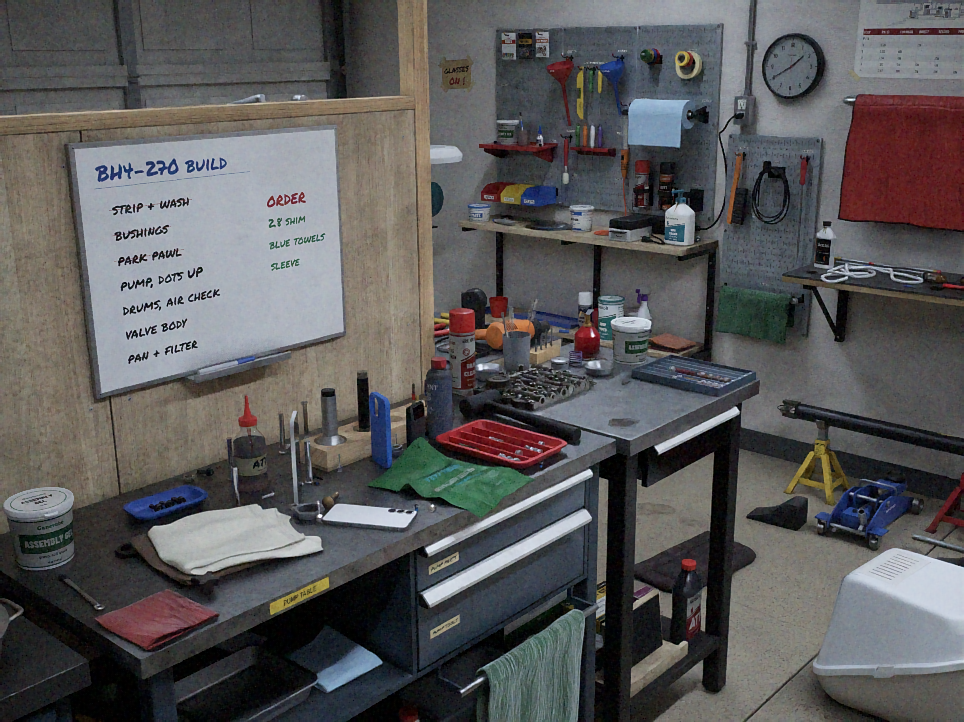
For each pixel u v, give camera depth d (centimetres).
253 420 209.1
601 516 416.0
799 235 440.0
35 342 194.1
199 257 214.9
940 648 267.3
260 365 226.6
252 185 221.4
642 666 279.6
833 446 430.1
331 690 198.1
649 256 495.3
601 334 490.9
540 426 242.4
